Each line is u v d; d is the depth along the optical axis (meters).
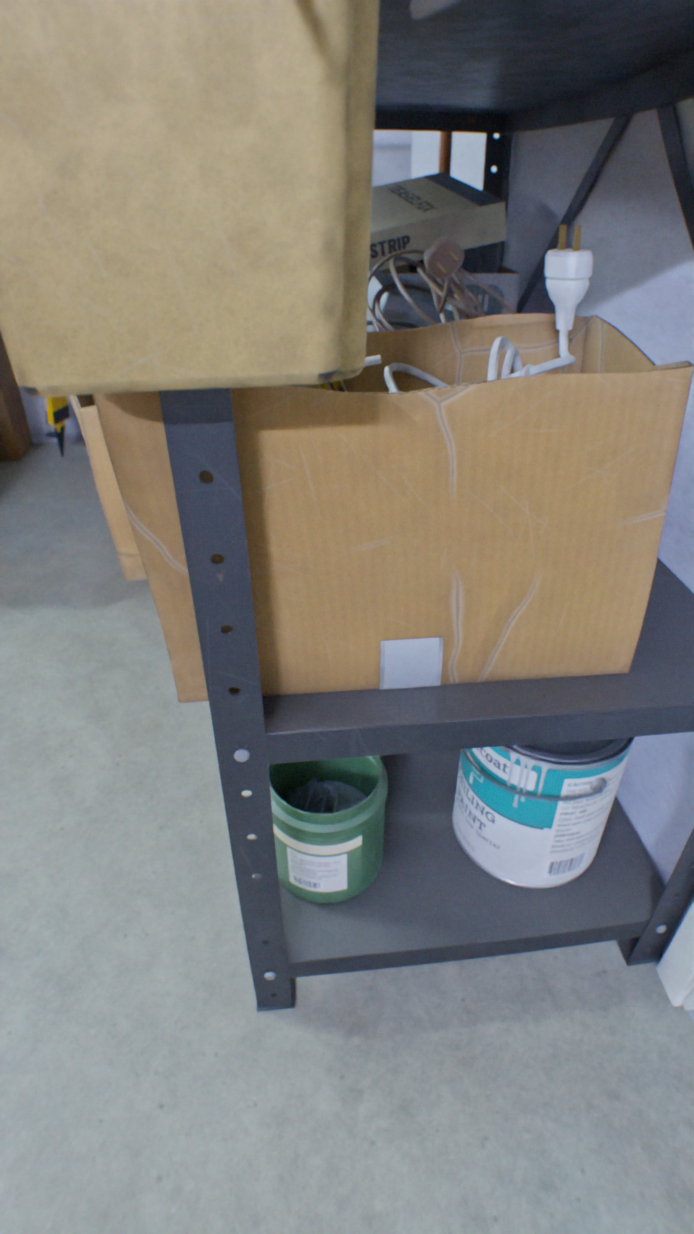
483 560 0.460
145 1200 0.559
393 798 0.822
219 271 0.229
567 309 0.459
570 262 0.435
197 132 0.201
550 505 0.442
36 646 1.230
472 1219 0.549
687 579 0.670
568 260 0.435
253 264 0.228
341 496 0.420
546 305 0.976
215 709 0.459
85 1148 0.587
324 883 0.681
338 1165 0.577
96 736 1.037
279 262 0.229
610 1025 0.679
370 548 0.444
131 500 0.410
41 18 0.183
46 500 1.766
